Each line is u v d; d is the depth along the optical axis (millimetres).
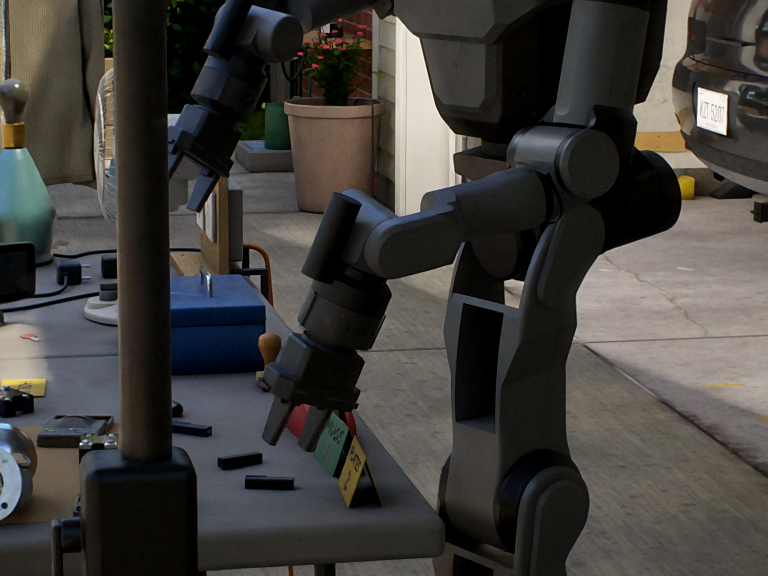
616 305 7388
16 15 5151
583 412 5894
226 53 2942
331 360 2399
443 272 7999
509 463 2752
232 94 2945
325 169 9318
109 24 13304
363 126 9308
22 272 3325
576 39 2489
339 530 2314
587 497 2785
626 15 2469
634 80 2491
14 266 3312
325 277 2363
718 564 4584
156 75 1600
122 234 1622
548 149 2463
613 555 4642
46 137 5226
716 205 9691
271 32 2935
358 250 2358
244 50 2961
